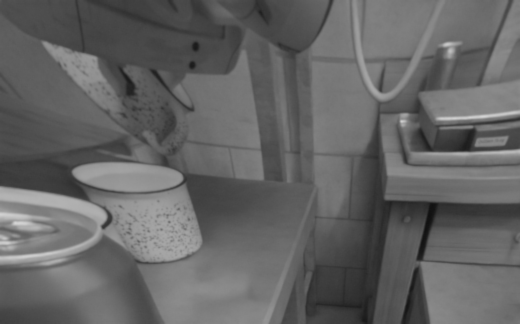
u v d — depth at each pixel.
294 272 0.420
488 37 0.960
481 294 0.468
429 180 0.582
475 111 0.637
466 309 0.440
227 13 0.368
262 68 0.569
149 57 0.366
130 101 0.412
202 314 0.304
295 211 0.498
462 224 0.666
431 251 0.711
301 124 1.010
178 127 0.422
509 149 0.611
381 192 1.094
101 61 0.384
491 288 0.480
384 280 0.764
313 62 0.996
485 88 0.809
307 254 1.304
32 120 0.472
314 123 1.083
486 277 0.503
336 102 1.043
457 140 0.632
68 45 0.333
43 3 0.313
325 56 0.987
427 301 0.452
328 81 1.016
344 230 1.316
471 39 0.960
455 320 0.421
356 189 1.206
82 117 0.905
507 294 0.469
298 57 0.922
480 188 0.585
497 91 0.764
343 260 1.410
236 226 0.450
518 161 0.613
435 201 0.605
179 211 0.348
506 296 0.465
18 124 0.450
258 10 0.232
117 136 0.498
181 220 0.354
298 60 0.925
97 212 0.287
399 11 0.937
